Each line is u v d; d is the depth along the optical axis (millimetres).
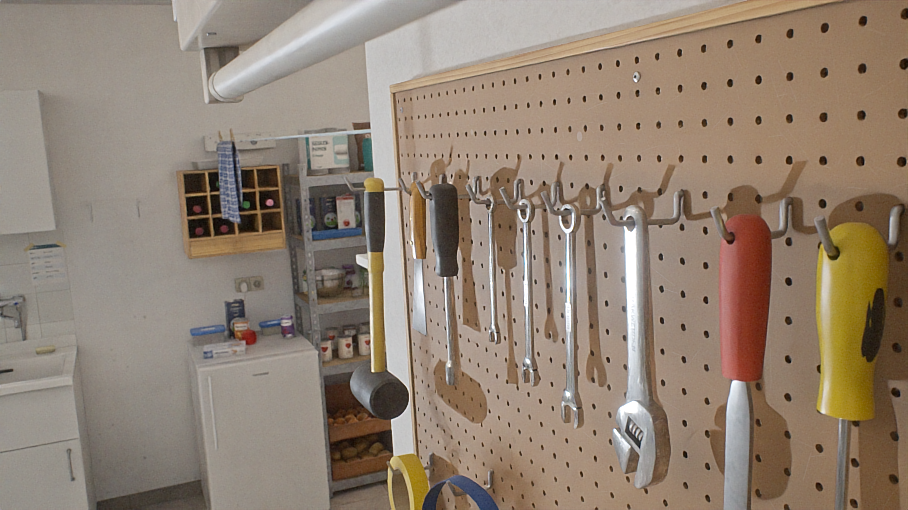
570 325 665
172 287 4052
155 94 3918
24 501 3359
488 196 790
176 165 3994
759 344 471
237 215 3513
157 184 3968
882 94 419
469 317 959
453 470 1068
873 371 405
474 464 995
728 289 472
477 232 911
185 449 4168
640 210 555
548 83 730
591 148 677
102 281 3917
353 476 4148
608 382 692
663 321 616
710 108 539
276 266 4252
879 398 440
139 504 4096
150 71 3898
